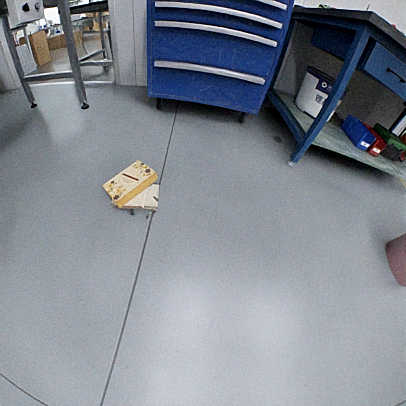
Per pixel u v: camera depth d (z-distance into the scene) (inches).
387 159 23.22
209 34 24.63
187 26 23.55
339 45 15.04
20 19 14.71
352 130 26.35
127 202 22.62
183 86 34.04
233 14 19.85
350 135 27.11
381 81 10.50
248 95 31.51
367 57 10.03
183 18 23.45
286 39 29.53
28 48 76.15
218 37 24.61
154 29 26.05
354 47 10.43
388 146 21.10
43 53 88.30
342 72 14.12
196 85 33.15
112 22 39.05
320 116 20.81
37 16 17.18
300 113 32.38
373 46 8.40
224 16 21.37
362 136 22.87
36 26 137.79
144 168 24.47
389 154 22.38
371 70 10.63
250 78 27.62
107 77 61.07
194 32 25.03
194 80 32.41
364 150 24.60
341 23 11.21
